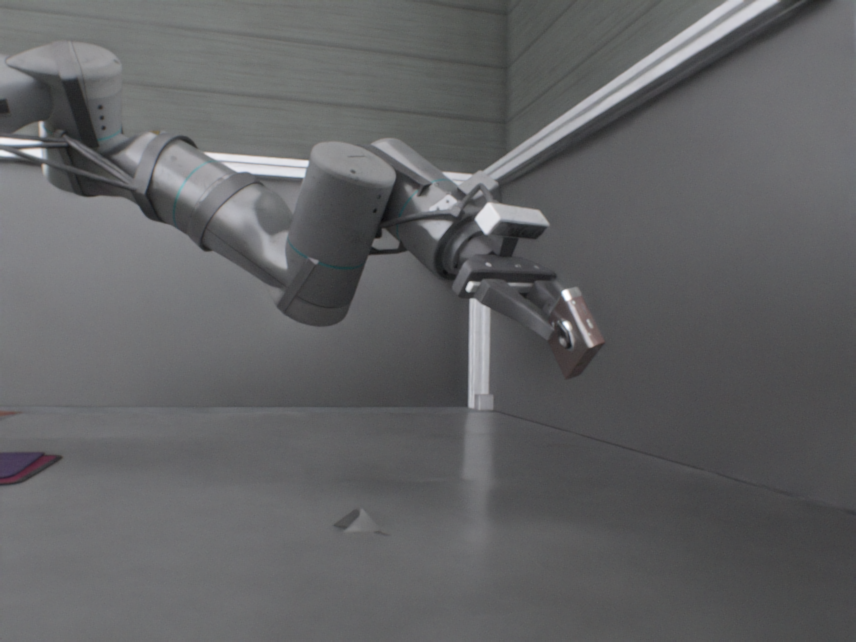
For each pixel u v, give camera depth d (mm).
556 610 409
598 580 462
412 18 1851
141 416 1357
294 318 853
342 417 1430
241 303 1617
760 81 824
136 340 1557
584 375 1237
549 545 544
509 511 653
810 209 745
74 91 841
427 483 770
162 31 1684
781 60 791
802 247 755
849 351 690
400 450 1010
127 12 1664
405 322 1713
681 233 971
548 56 1656
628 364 1096
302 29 1773
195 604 403
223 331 1605
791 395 764
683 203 968
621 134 1137
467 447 1054
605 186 1184
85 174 843
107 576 447
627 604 420
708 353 906
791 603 422
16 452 883
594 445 1102
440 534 569
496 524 605
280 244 843
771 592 443
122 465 837
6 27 1594
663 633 377
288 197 1651
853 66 693
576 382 1266
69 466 820
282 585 433
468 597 424
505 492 737
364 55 1813
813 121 744
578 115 1216
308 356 1651
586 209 1249
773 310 795
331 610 396
